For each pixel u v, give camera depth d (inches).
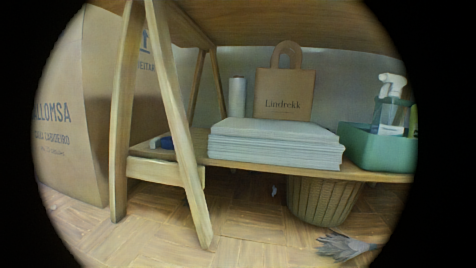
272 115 28.26
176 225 22.31
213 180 34.93
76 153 22.44
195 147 23.05
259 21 22.68
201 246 18.81
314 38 27.48
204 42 28.65
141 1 14.39
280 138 17.51
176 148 16.37
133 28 15.30
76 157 22.64
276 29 25.20
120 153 19.20
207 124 43.22
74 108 20.58
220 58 38.73
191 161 17.69
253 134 18.22
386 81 15.65
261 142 17.64
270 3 17.50
